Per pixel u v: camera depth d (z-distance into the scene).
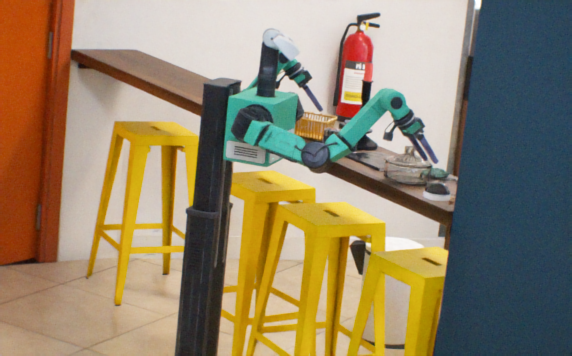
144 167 6.648
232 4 7.292
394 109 4.614
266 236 6.311
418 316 4.934
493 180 4.518
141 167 6.642
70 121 7.113
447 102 7.778
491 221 4.532
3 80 6.819
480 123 4.560
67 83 7.040
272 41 4.869
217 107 4.917
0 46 6.757
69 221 7.241
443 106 7.777
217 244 5.053
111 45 7.130
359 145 5.437
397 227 7.867
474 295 4.612
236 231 7.592
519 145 4.412
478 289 4.595
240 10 7.312
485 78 4.532
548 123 4.302
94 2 7.027
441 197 4.791
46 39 6.987
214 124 4.932
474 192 4.595
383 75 7.630
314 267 5.447
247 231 5.850
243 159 4.875
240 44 7.355
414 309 4.952
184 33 7.254
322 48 7.492
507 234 4.471
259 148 4.850
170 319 6.603
